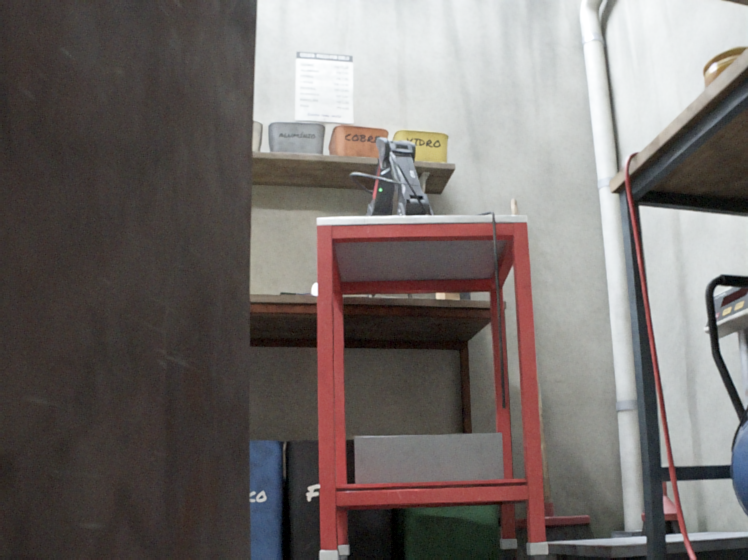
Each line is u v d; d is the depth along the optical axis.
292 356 2.401
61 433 0.337
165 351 0.441
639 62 2.536
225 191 0.549
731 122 1.304
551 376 2.584
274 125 2.308
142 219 0.419
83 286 0.359
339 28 2.608
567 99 2.768
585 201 2.716
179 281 0.471
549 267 2.644
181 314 0.472
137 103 0.415
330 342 1.552
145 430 0.413
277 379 2.380
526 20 2.785
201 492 0.487
